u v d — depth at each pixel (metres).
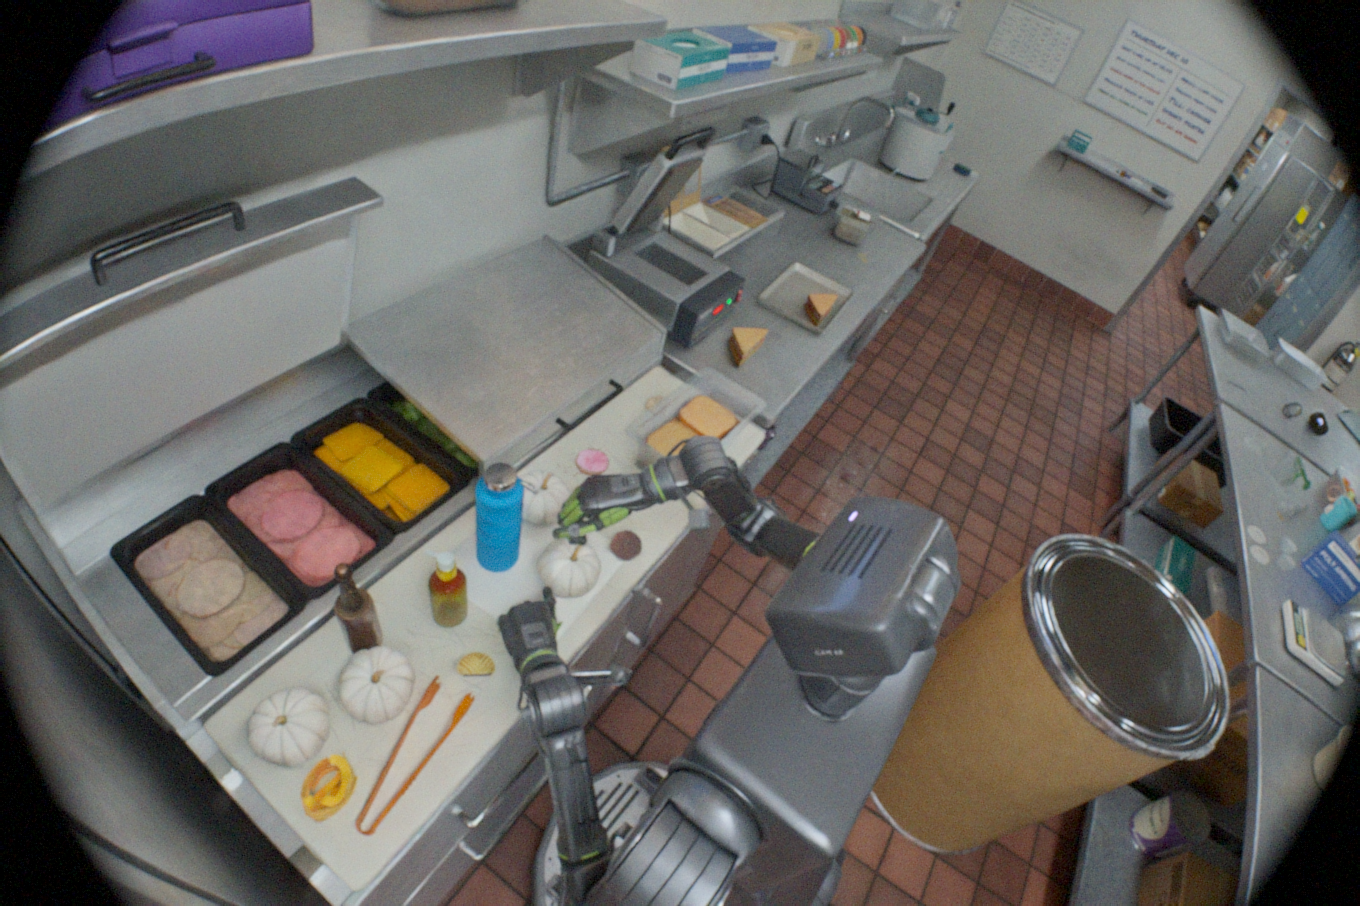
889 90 3.535
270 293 0.895
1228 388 2.477
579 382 1.319
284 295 0.924
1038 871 1.808
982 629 1.523
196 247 0.702
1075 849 1.879
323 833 0.751
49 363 0.639
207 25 0.512
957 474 3.040
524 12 0.913
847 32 2.049
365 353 1.158
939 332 3.978
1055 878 1.799
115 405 0.784
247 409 1.087
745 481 1.018
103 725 0.675
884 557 0.506
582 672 0.850
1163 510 2.854
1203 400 4.409
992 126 4.447
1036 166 4.427
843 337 1.913
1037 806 1.448
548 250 1.533
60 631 0.887
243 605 0.941
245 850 0.952
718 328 1.783
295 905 0.913
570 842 0.752
